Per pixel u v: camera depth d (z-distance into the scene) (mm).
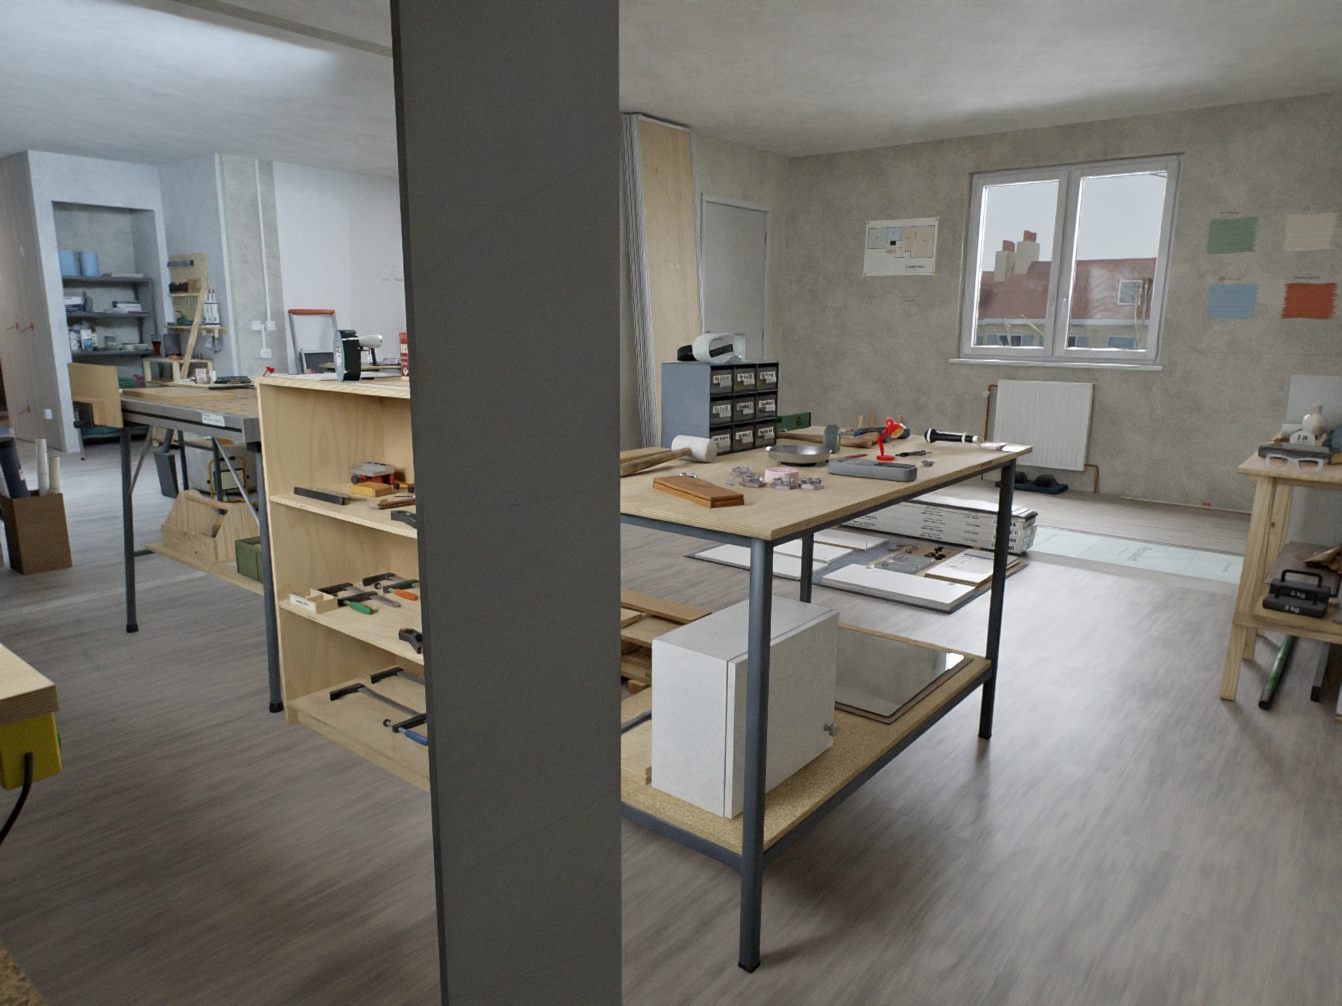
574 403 113
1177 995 1592
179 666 3055
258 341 7846
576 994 130
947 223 6666
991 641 2511
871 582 3974
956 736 2584
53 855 1979
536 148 102
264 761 2407
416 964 1655
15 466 4002
